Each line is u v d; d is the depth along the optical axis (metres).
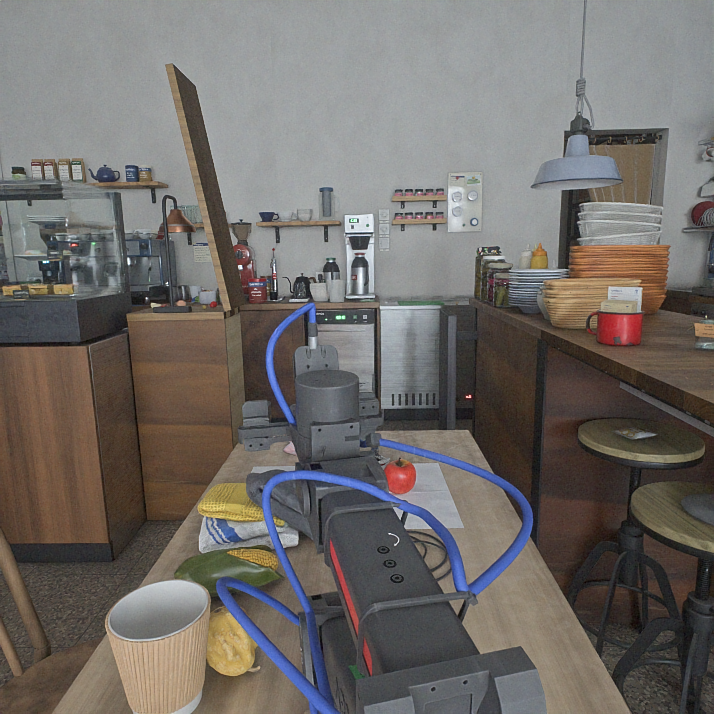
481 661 0.258
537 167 4.083
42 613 1.897
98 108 4.071
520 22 3.901
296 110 4.044
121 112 4.073
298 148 4.094
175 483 2.512
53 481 2.141
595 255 1.893
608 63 3.939
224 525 0.885
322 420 0.500
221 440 2.468
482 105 4.010
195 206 4.190
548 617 0.703
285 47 3.965
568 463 1.684
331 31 3.939
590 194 4.218
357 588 0.321
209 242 2.299
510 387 2.049
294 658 0.640
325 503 0.418
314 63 3.981
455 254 4.216
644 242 1.904
